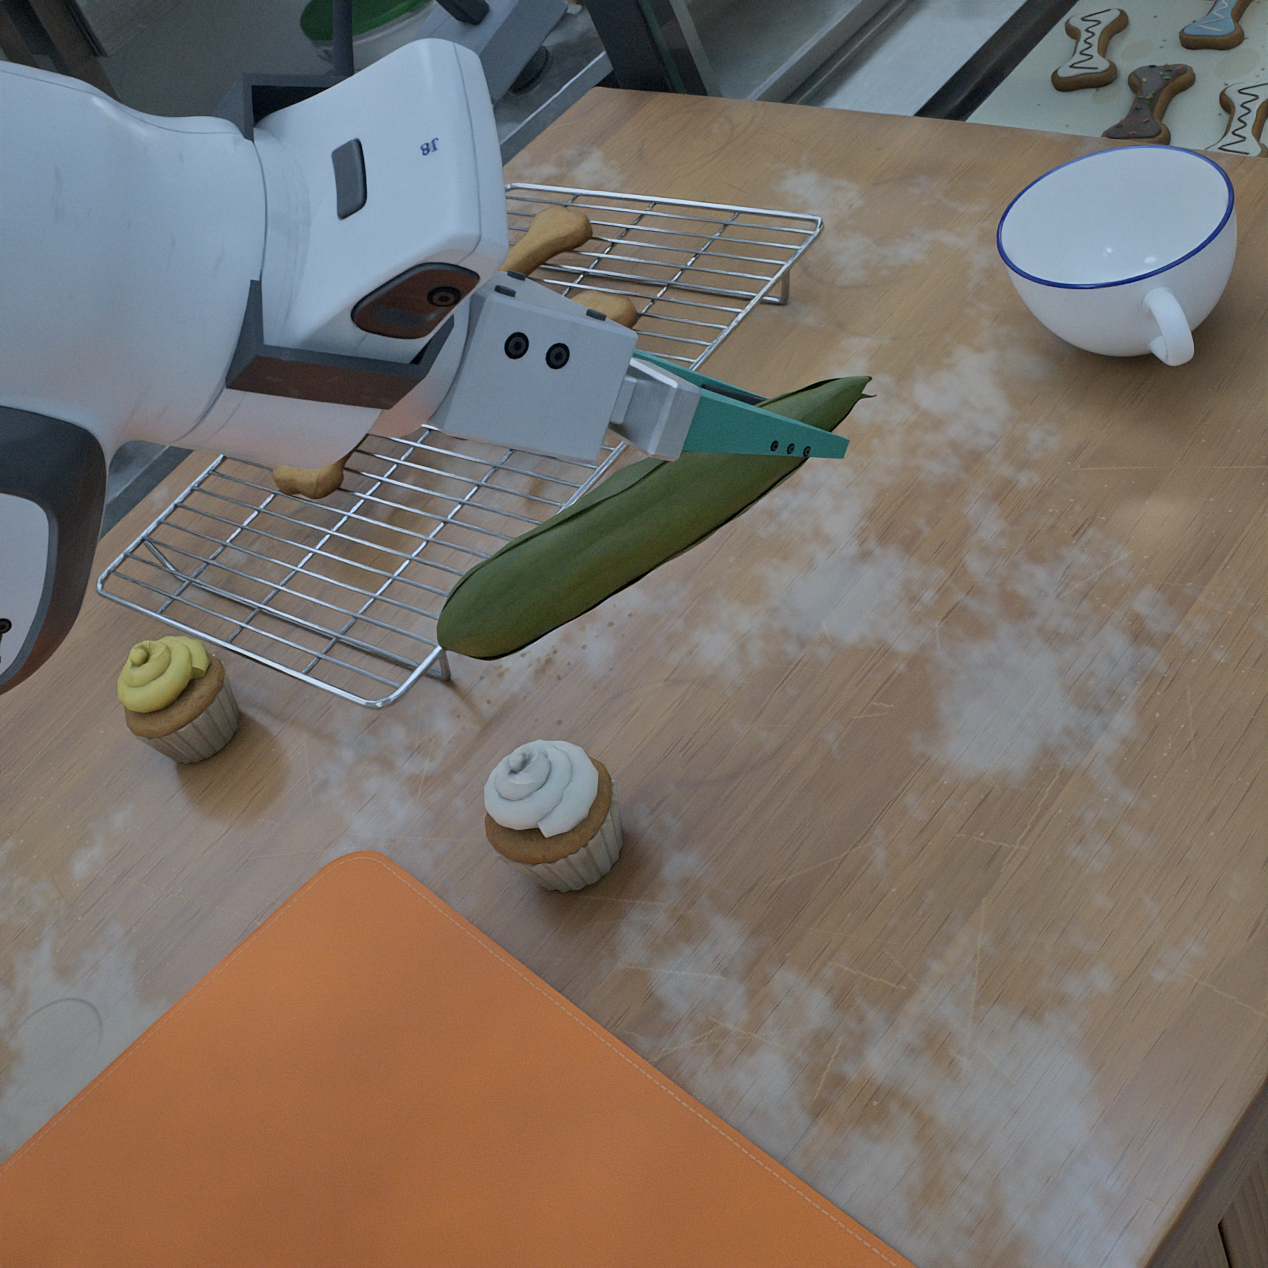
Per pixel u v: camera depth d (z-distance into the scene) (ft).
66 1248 2.298
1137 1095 1.935
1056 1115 1.955
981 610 2.531
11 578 1.501
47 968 2.705
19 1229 2.348
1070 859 2.187
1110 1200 1.860
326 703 2.905
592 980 2.324
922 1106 2.025
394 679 2.885
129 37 7.438
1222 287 2.662
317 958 2.509
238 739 2.922
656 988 2.278
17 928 2.795
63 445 1.476
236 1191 2.271
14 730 3.169
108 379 1.483
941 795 2.329
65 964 2.697
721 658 2.652
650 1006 2.262
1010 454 2.733
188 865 2.754
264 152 1.533
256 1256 2.188
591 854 2.390
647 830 2.470
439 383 1.678
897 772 2.383
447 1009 2.363
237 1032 2.464
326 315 1.494
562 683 2.737
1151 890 2.112
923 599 2.587
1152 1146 1.886
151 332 1.470
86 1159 2.396
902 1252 1.907
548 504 3.058
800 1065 2.123
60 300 1.400
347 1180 2.224
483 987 2.368
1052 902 2.153
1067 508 2.608
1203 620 2.370
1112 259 2.889
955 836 2.276
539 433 1.748
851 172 3.450
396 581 3.062
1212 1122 1.878
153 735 2.840
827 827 2.361
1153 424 2.665
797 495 2.844
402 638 2.950
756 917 2.300
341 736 2.835
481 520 3.095
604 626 2.793
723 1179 2.040
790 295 3.232
